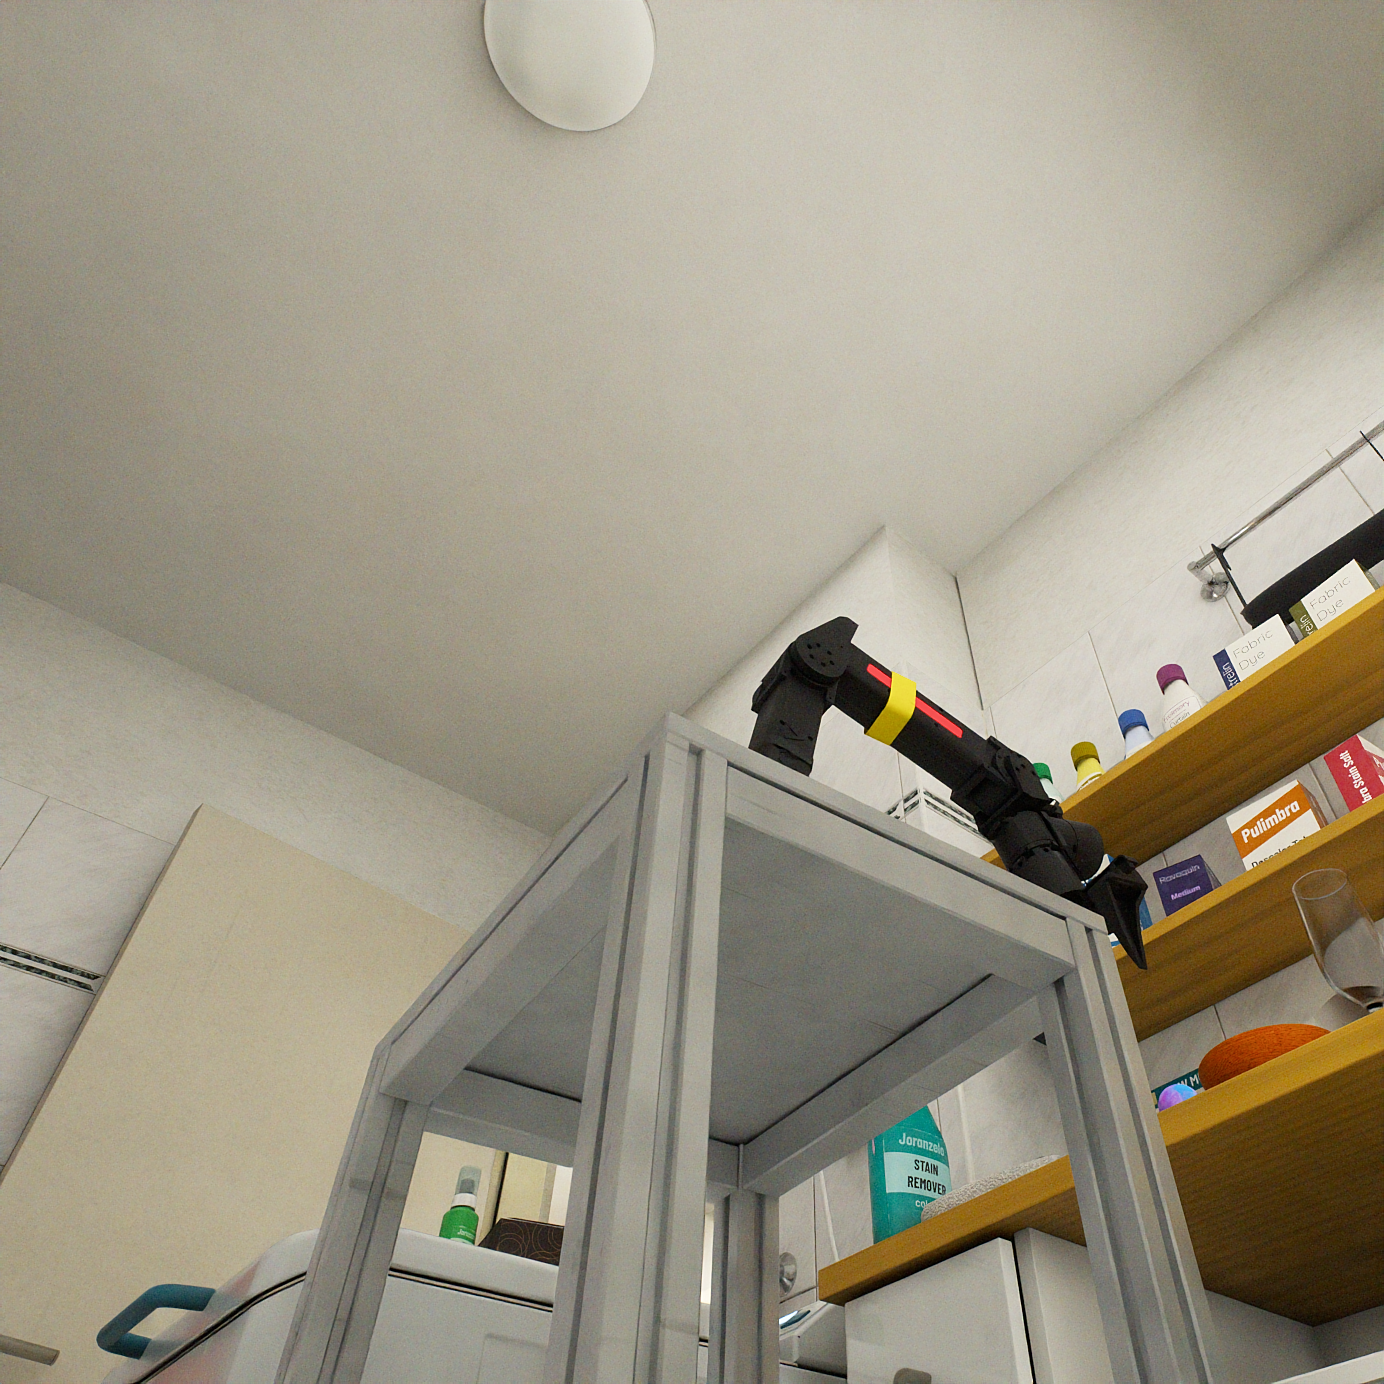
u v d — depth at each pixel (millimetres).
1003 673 2169
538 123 1829
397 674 2647
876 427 2242
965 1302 916
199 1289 870
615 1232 381
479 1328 881
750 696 2509
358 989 2279
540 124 1830
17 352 2062
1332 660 1370
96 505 2295
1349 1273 1036
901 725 1097
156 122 1805
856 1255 1020
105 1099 1820
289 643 2568
